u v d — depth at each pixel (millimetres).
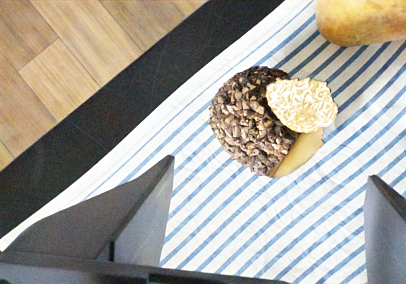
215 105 300
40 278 106
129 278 104
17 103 1311
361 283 312
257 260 318
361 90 328
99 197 142
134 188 150
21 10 1345
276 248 318
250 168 301
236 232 321
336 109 267
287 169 306
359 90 328
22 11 1344
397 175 319
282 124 281
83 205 136
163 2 1321
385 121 324
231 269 318
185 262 321
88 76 1308
